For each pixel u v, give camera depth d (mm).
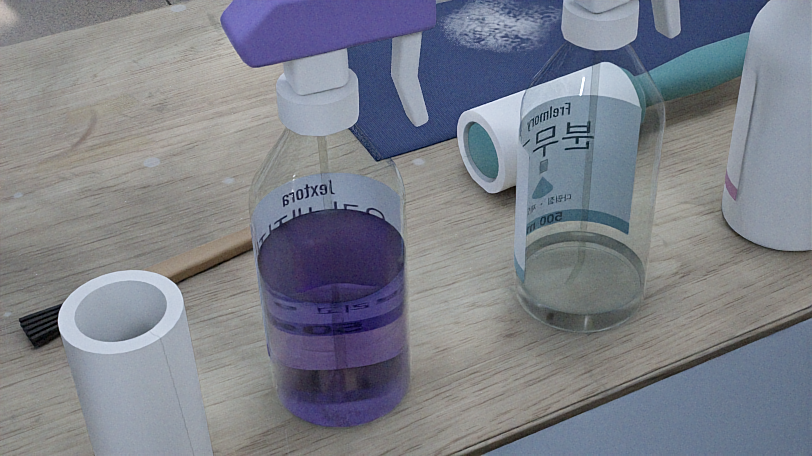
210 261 681
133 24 909
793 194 653
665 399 507
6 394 611
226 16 475
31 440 587
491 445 579
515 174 710
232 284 672
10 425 595
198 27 902
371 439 581
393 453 573
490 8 910
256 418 593
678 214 710
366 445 578
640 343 626
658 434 492
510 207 720
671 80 765
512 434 582
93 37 895
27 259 695
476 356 623
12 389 614
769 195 660
